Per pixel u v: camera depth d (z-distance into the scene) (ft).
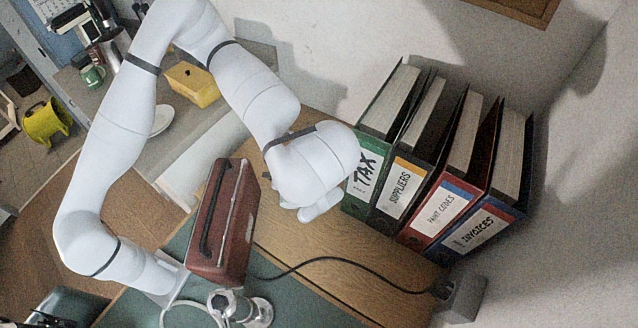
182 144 2.199
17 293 4.125
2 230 5.080
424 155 2.462
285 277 1.952
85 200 1.197
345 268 1.948
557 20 0.961
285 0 2.100
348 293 1.832
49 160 6.635
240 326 1.750
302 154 0.845
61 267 4.511
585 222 0.634
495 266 1.183
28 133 6.139
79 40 3.917
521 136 1.302
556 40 1.031
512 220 1.061
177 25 1.008
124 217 5.172
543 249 0.824
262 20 2.450
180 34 1.091
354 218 2.187
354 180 1.758
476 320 1.056
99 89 2.991
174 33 1.024
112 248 1.243
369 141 1.384
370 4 1.687
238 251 1.752
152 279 1.642
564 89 1.113
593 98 0.800
